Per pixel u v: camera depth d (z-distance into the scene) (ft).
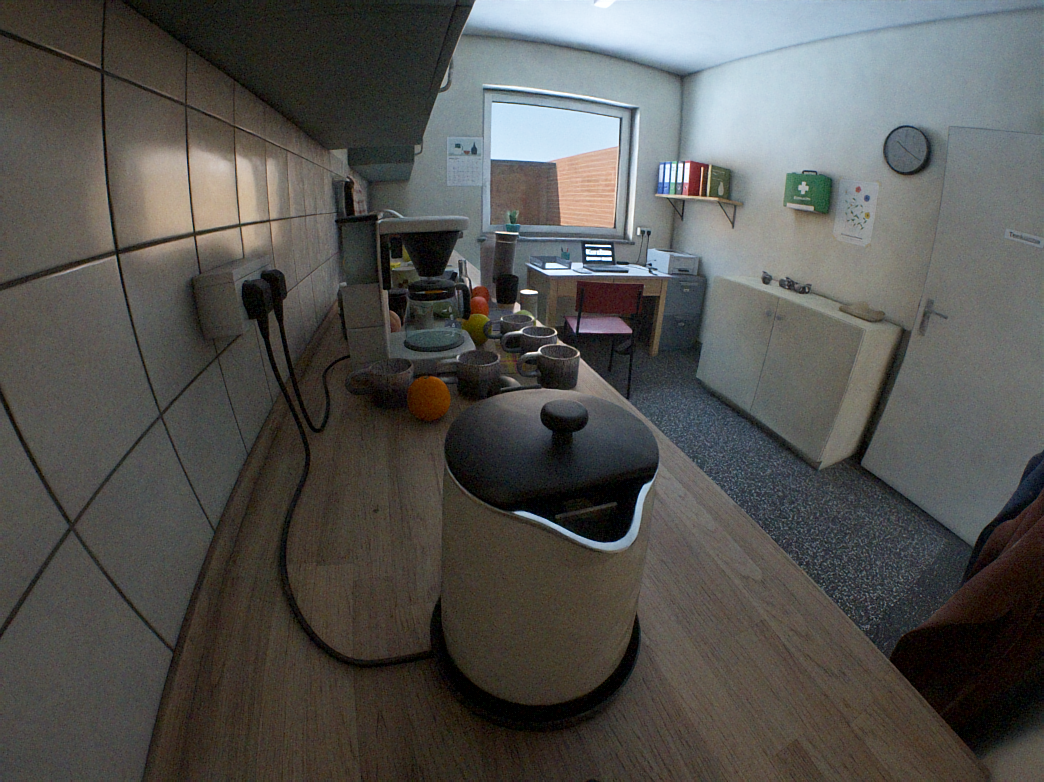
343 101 1.967
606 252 10.729
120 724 0.399
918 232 4.874
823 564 4.341
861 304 6.116
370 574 1.183
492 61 8.582
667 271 11.068
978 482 3.909
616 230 12.226
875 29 4.131
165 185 0.877
